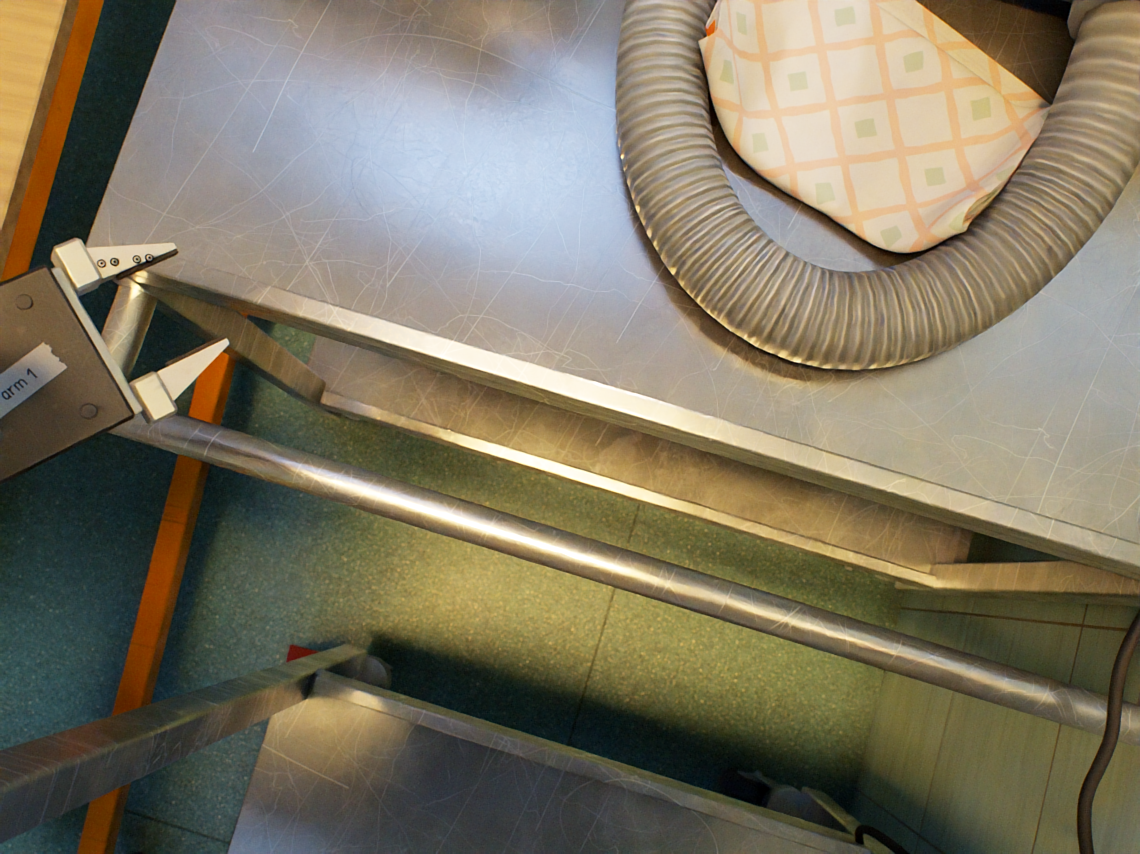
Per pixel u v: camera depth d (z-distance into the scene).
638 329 0.524
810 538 0.908
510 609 1.116
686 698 1.103
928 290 0.476
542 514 1.130
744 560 1.123
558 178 0.535
